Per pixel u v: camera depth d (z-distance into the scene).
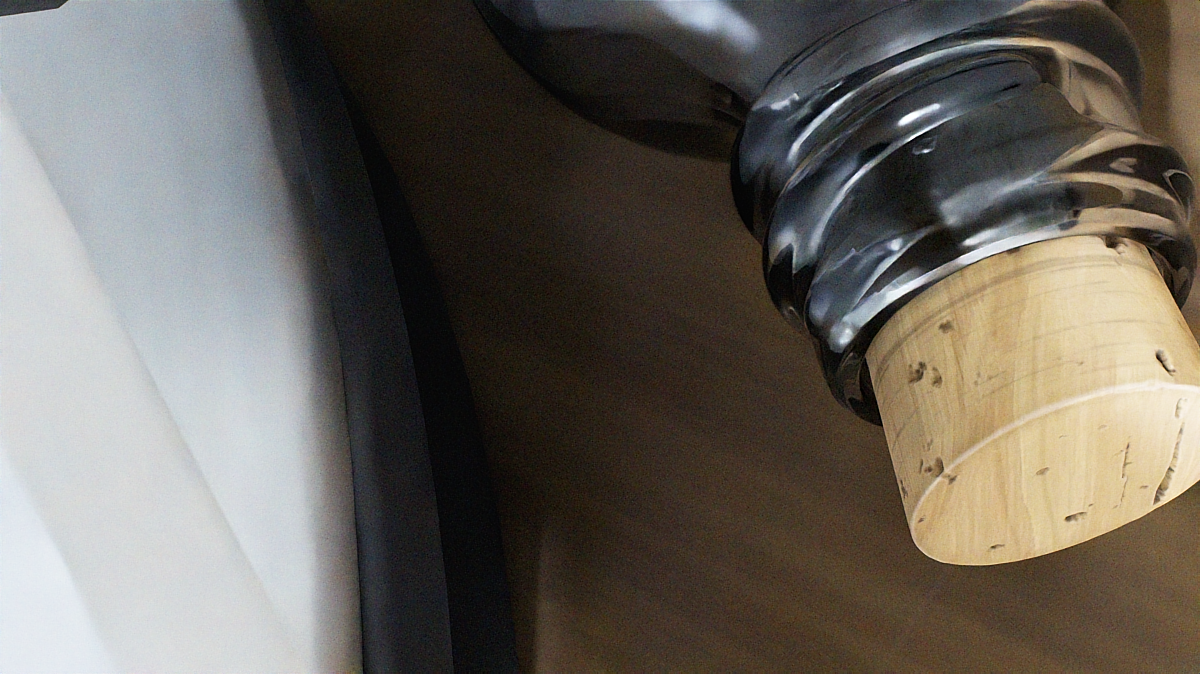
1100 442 0.117
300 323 0.143
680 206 0.171
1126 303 0.116
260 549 0.137
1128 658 0.140
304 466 0.140
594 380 0.174
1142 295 0.117
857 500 0.156
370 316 0.151
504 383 0.181
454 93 0.190
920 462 0.117
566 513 0.174
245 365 0.141
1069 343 0.115
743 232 0.166
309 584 0.138
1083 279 0.117
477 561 0.173
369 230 0.157
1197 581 0.137
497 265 0.183
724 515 0.163
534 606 0.174
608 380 0.173
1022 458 0.116
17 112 0.143
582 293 0.176
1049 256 0.117
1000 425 0.114
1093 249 0.118
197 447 0.137
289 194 0.147
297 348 0.142
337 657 0.137
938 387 0.117
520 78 0.185
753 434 0.163
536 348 0.179
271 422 0.140
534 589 0.175
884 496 0.154
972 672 0.147
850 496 0.156
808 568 0.157
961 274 0.118
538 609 0.174
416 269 0.184
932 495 0.117
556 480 0.175
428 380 0.178
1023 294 0.116
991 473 0.117
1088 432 0.116
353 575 0.140
